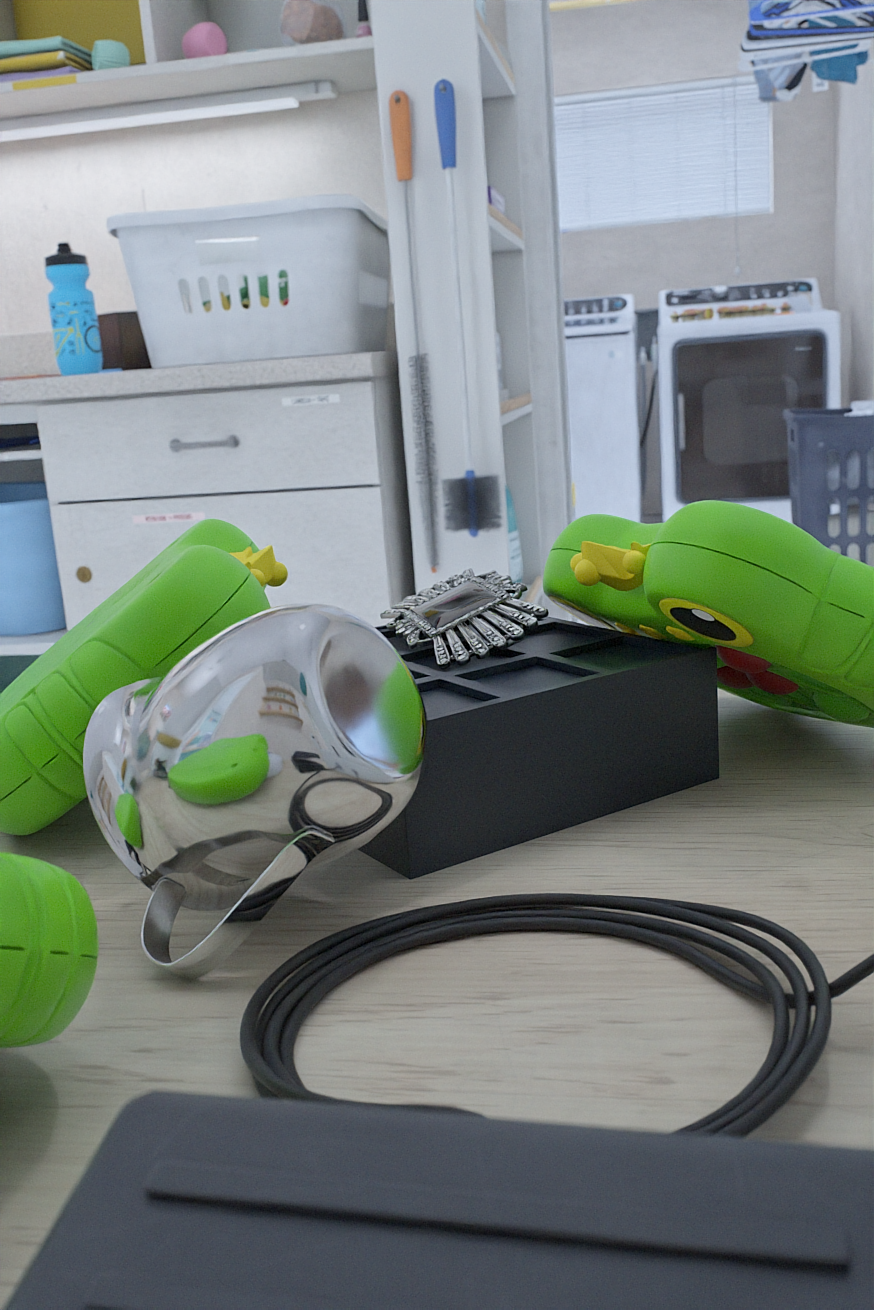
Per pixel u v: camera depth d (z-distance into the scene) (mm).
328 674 285
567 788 365
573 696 361
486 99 2289
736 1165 127
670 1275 116
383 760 288
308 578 1984
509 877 336
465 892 328
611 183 5817
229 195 2448
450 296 1891
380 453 1936
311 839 285
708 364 4792
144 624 362
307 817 281
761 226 5747
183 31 2237
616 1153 130
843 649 354
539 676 386
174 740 288
